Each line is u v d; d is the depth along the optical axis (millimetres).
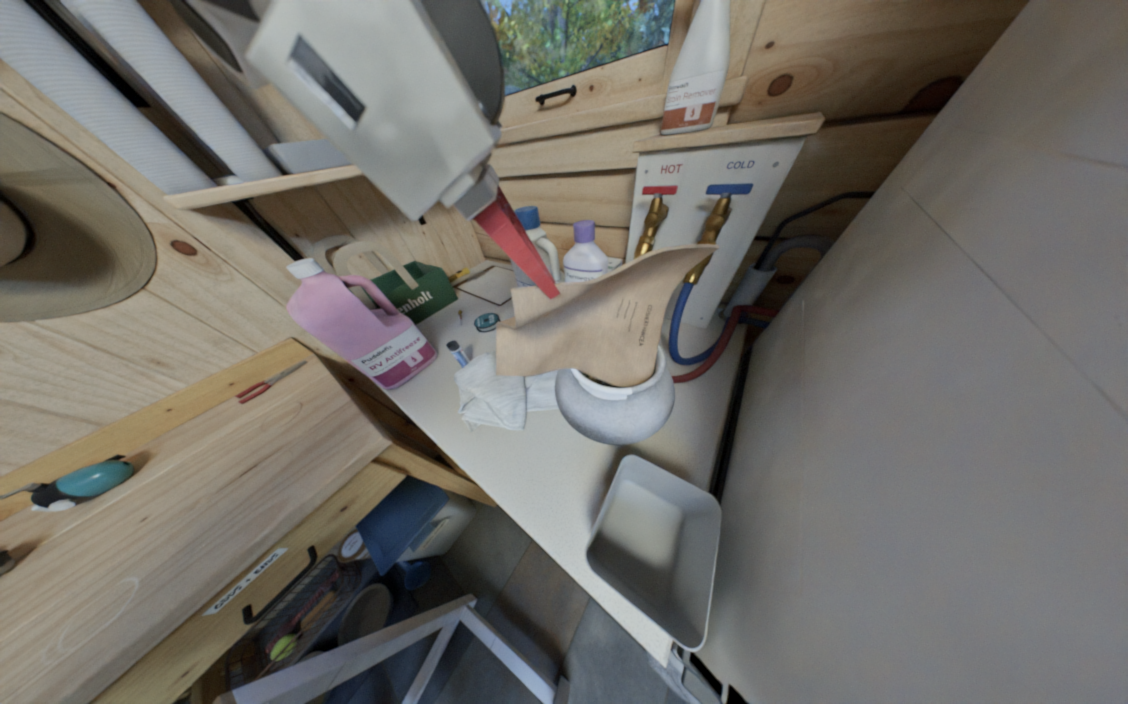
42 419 429
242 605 376
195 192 360
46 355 411
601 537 298
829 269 316
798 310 351
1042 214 115
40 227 365
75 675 270
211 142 369
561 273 614
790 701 126
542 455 386
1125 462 69
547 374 509
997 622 78
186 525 377
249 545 345
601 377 296
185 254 481
